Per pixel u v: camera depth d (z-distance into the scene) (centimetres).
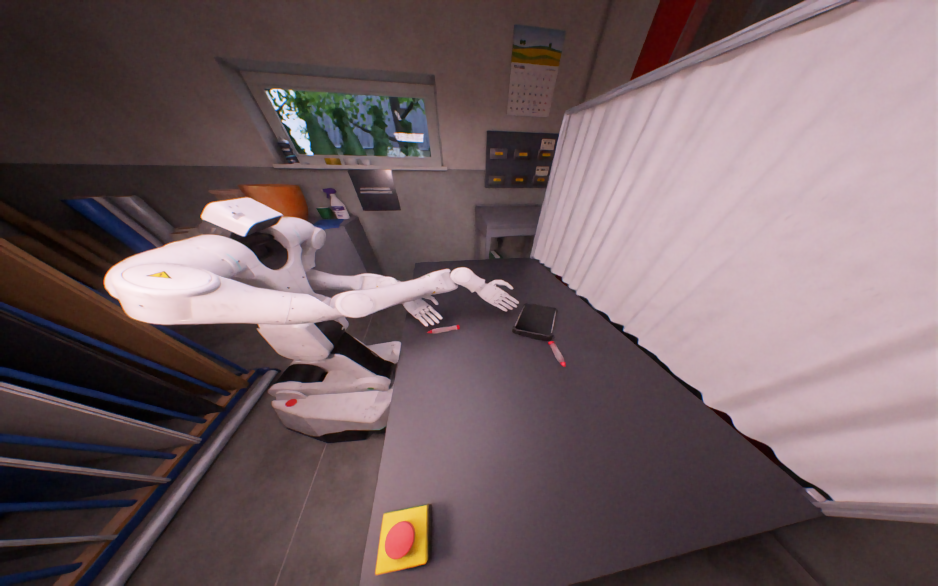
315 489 91.6
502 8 107.5
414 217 178.9
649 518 36.3
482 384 58.9
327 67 113.2
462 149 149.0
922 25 26.7
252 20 98.3
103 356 77.9
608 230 80.3
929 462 29.6
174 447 104.8
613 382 59.9
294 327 60.6
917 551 54.9
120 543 76.9
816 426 38.6
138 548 73.5
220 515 84.4
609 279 83.0
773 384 42.6
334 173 146.9
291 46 105.4
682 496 38.8
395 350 120.3
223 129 122.5
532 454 44.4
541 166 165.0
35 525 81.5
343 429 93.6
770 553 77.3
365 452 103.8
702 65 47.3
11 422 69.1
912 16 27.4
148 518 83.5
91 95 106.2
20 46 93.5
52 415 70.1
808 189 36.5
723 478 41.2
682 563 75.1
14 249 63.6
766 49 38.6
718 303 51.1
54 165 121.9
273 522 82.9
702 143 49.3
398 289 58.5
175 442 97.0
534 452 44.7
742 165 43.7
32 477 65.5
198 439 101.3
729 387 50.1
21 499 75.1
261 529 81.2
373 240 188.0
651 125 59.9
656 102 57.8
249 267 44.9
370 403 92.4
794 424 40.7
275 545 77.8
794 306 39.3
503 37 114.6
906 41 27.7
